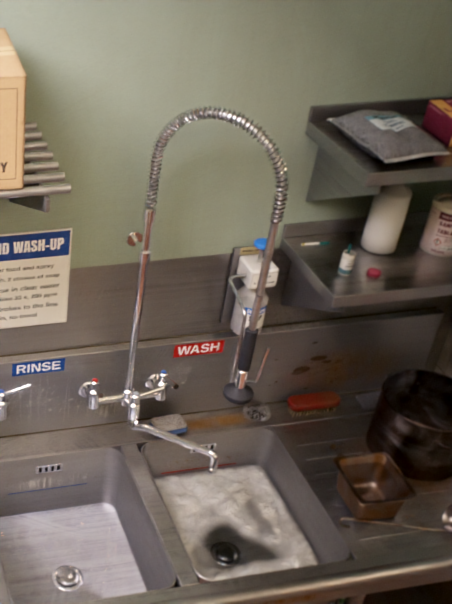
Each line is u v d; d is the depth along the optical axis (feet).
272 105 7.357
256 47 7.030
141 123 7.227
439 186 8.169
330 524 8.009
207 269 8.221
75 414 8.818
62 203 7.522
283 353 8.870
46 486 8.856
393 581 7.572
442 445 8.034
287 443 8.792
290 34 7.021
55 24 6.620
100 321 8.339
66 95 6.963
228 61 7.055
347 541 7.819
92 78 6.922
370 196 8.087
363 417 9.105
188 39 6.885
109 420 8.955
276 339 8.741
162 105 7.169
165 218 7.806
